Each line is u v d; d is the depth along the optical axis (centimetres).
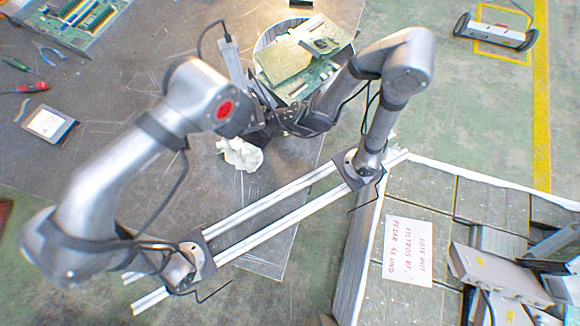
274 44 85.0
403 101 39.6
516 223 114.1
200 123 27.7
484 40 208.9
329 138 178.2
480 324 100.4
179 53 94.8
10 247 151.9
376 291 104.3
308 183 76.3
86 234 23.7
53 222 22.6
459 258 106.3
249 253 72.5
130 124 85.1
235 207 76.7
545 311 109.4
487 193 118.5
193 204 76.8
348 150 79.3
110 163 23.7
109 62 93.0
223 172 80.2
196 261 66.2
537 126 183.8
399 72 32.9
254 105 36.2
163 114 26.2
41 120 81.7
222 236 73.9
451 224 113.8
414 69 31.8
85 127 84.4
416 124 182.9
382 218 114.0
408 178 120.3
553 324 99.3
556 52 206.0
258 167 80.9
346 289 120.1
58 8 95.7
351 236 142.5
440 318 101.7
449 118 184.9
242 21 100.3
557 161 175.3
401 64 32.1
